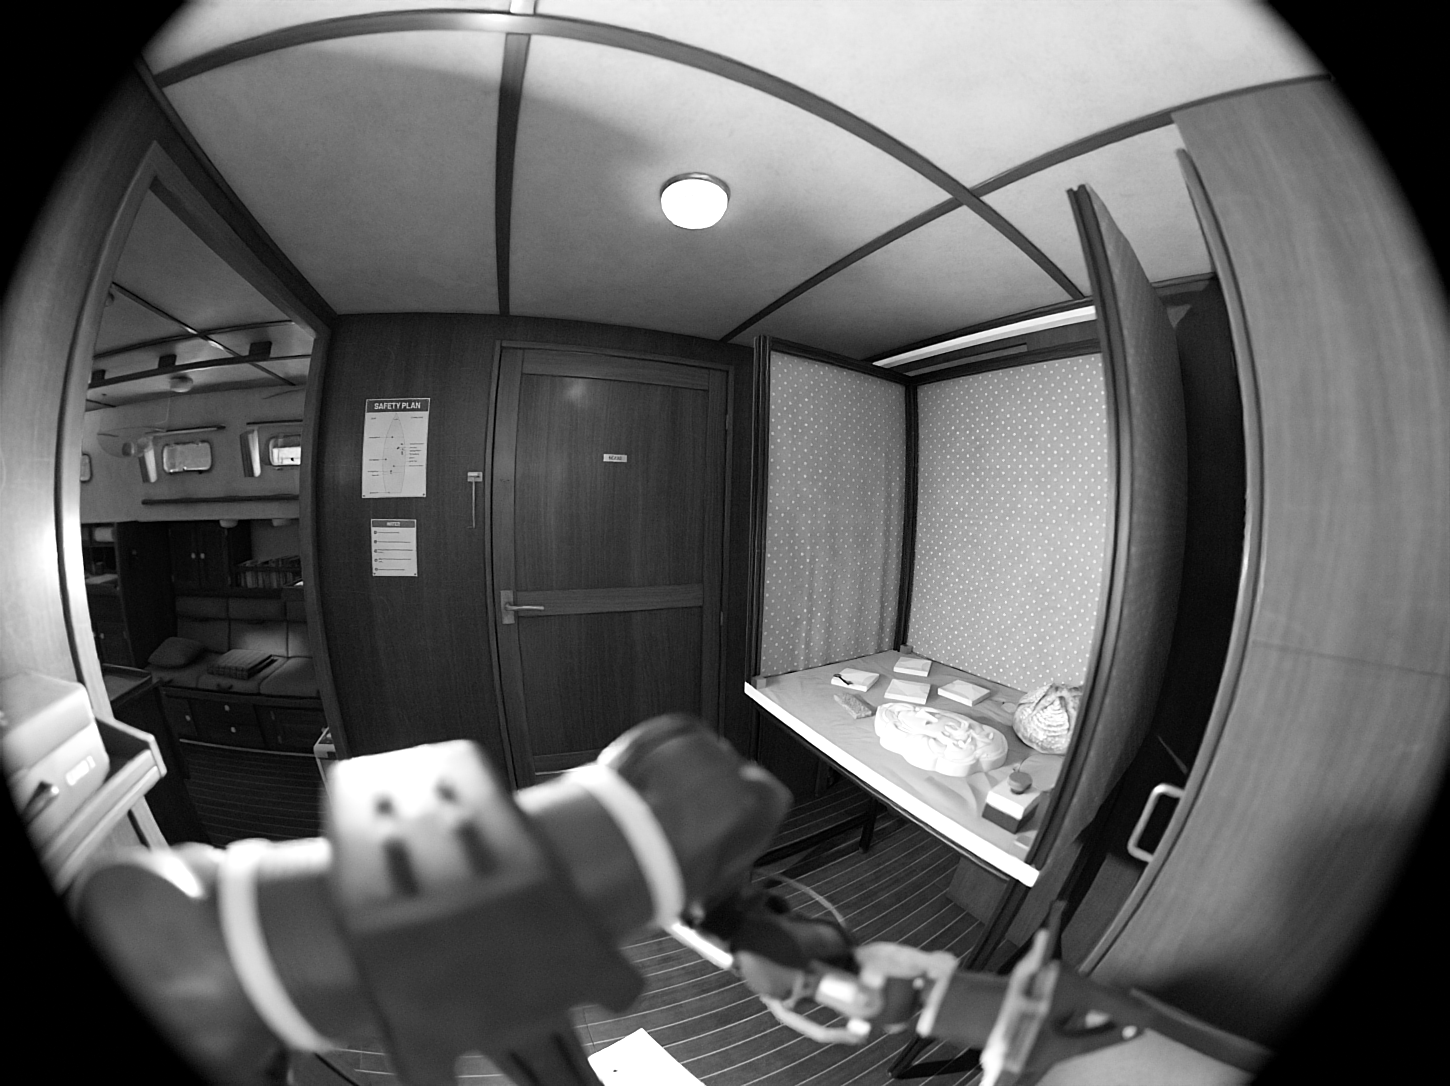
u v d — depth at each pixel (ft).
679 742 0.813
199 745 3.677
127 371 1.990
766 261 3.031
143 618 3.432
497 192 1.935
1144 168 1.089
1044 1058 0.305
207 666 4.132
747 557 5.289
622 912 0.506
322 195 1.433
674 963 3.026
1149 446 1.257
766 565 3.796
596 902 0.492
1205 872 0.547
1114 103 0.813
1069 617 2.908
